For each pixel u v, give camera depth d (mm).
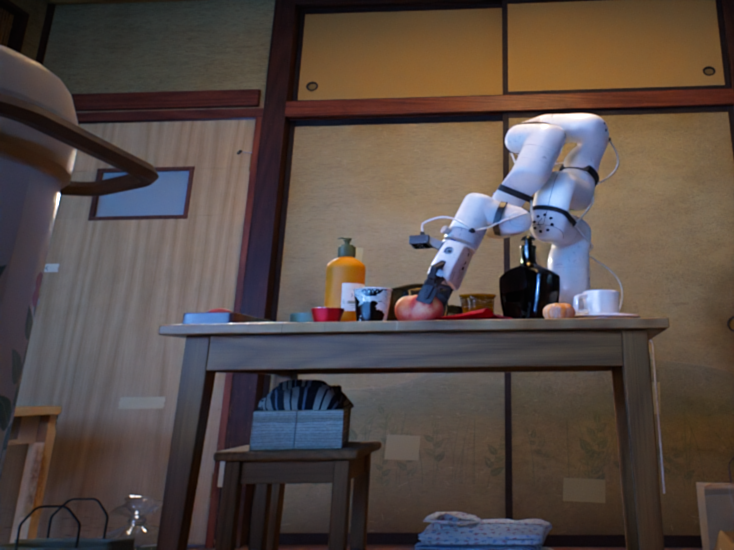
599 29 3251
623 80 3163
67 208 3099
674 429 2689
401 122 3192
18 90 393
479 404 2788
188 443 1467
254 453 1583
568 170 1972
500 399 2790
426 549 1540
